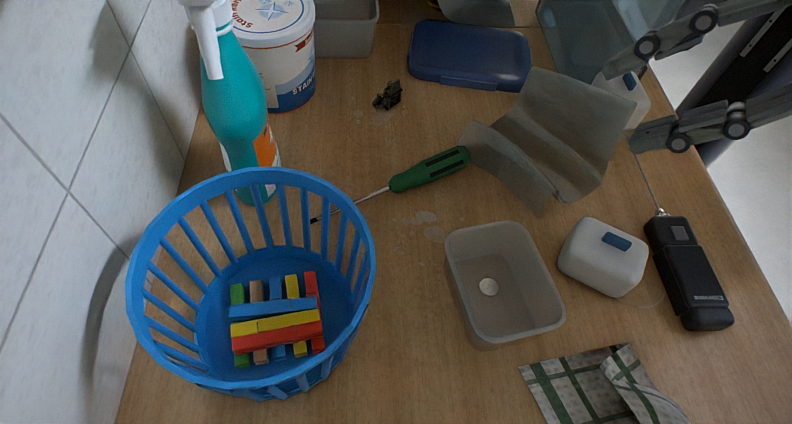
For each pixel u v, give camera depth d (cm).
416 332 41.7
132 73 39.2
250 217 47.6
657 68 210.6
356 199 48.5
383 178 51.4
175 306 41.8
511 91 60.5
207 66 32.9
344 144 53.9
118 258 36.8
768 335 43.3
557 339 42.0
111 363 35.7
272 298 41.0
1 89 24.7
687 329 42.5
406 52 64.1
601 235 42.7
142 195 41.0
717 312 41.5
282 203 38.9
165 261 44.3
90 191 32.9
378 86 59.9
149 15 42.4
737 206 167.7
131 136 39.0
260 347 38.1
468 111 58.2
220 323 40.7
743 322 43.9
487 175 52.5
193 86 53.8
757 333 43.4
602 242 42.2
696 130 31.9
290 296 41.2
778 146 186.3
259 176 36.6
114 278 36.2
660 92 62.3
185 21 51.4
